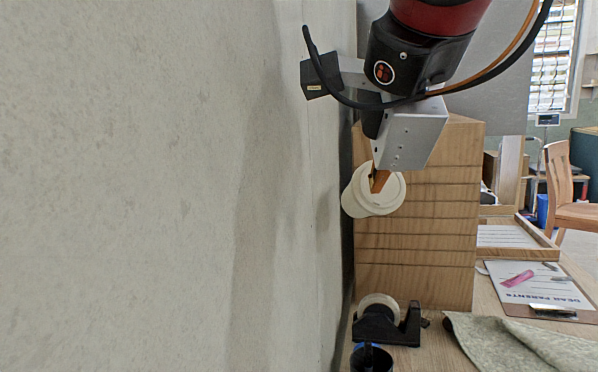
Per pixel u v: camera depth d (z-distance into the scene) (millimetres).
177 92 200
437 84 365
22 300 114
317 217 623
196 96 220
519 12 1421
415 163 419
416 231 908
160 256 185
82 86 137
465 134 826
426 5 293
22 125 114
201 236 227
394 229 918
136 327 167
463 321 868
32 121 118
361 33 1553
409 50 302
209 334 237
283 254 412
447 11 291
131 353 164
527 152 3901
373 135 421
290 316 443
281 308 404
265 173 349
